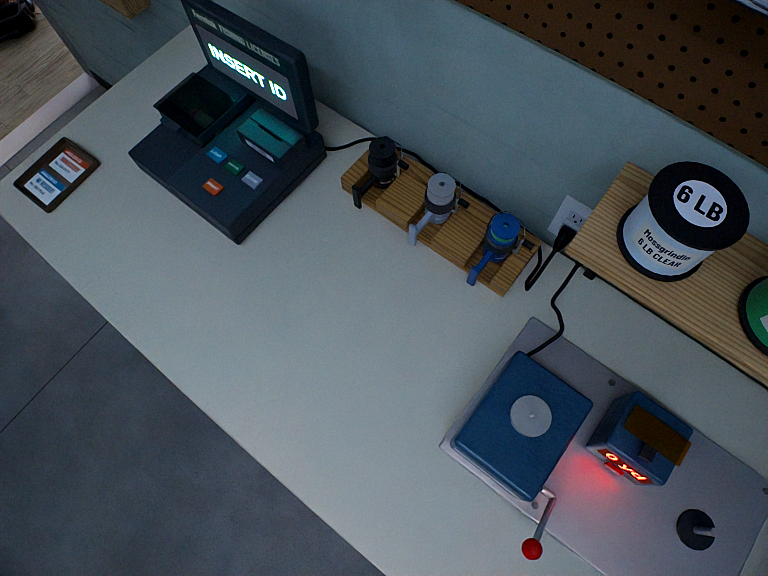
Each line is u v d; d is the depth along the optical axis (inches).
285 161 34.21
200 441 65.70
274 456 30.35
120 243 36.32
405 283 34.53
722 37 17.28
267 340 33.20
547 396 28.05
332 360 32.58
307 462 30.18
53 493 63.37
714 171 20.59
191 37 44.40
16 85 91.76
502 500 29.07
